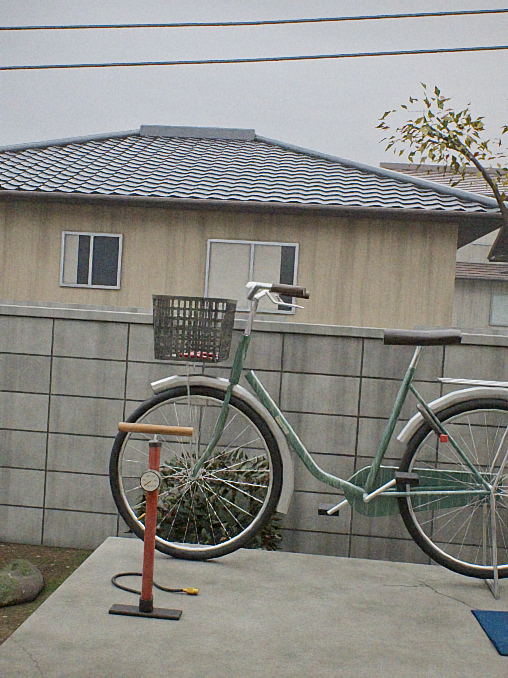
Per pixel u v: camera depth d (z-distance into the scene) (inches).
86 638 88.63
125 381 162.43
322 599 105.19
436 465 156.93
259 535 146.00
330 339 157.99
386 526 157.95
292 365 158.85
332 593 107.69
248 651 87.82
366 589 110.08
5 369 164.53
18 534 165.23
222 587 107.42
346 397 158.01
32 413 164.24
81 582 106.07
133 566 113.77
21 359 164.14
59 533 164.39
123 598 101.26
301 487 159.35
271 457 116.44
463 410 113.49
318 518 159.20
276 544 152.05
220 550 117.42
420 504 116.78
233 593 105.41
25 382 164.20
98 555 117.72
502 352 154.89
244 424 160.10
